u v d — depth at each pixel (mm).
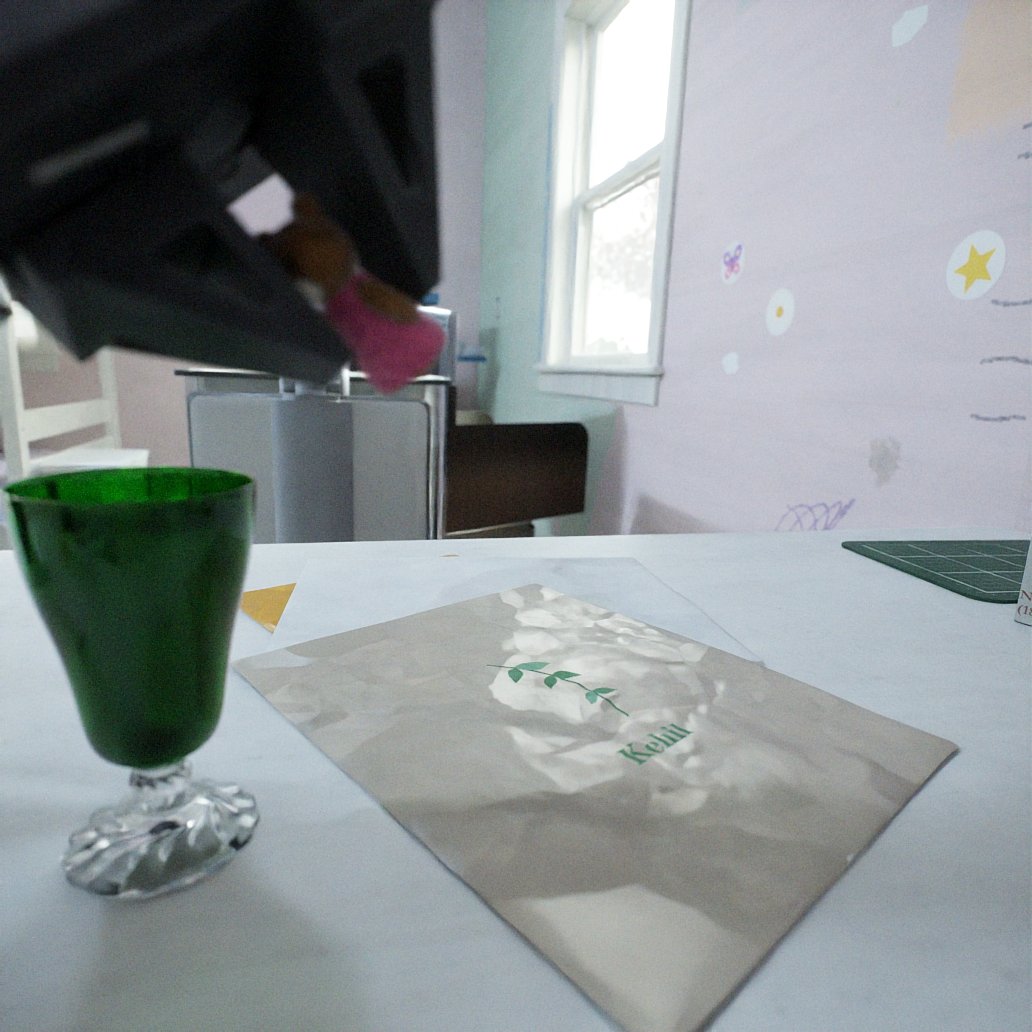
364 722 294
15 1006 163
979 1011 171
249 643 376
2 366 2099
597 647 378
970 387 885
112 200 111
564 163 2459
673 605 458
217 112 119
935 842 235
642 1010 166
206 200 118
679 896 204
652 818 237
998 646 417
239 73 114
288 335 124
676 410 1646
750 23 1331
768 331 1293
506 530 1929
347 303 140
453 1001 168
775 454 1279
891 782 266
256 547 570
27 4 88
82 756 264
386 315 139
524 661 357
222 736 282
